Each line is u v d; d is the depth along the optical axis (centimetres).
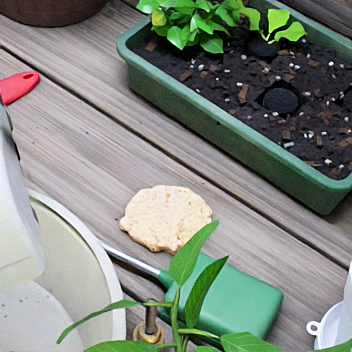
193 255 39.4
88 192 68.9
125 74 77.6
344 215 69.0
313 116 69.0
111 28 81.4
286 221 68.2
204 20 70.2
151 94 73.9
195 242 40.1
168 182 70.0
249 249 66.3
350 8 80.0
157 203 67.3
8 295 61.8
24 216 39.8
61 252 58.8
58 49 79.1
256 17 73.0
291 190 68.8
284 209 69.0
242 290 60.4
